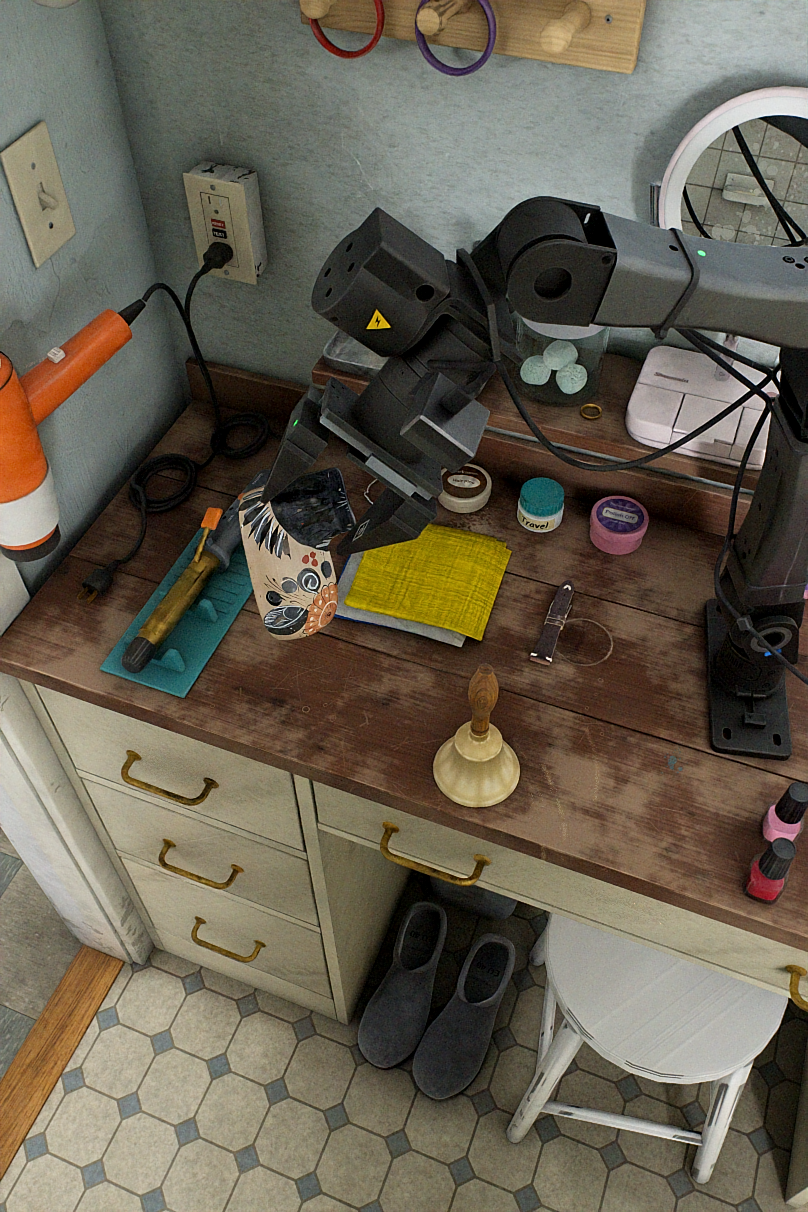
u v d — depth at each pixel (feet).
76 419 3.768
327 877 4.086
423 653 3.515
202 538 3.628
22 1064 5.330
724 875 2.990
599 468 2.565
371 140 3.253
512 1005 5.506
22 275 3.279
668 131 2.895
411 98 3.103
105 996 5.556
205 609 3.542
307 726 3.332
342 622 3.605
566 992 4.083
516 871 3.389
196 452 4.176
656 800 3.148
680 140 2.901
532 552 3.806
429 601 3.604
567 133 3.006
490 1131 5.116
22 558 3.298
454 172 3.228
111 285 3.740
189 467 4.066
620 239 2.110
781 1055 5.329
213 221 3.553
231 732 3.321
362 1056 5.349
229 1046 5.388
